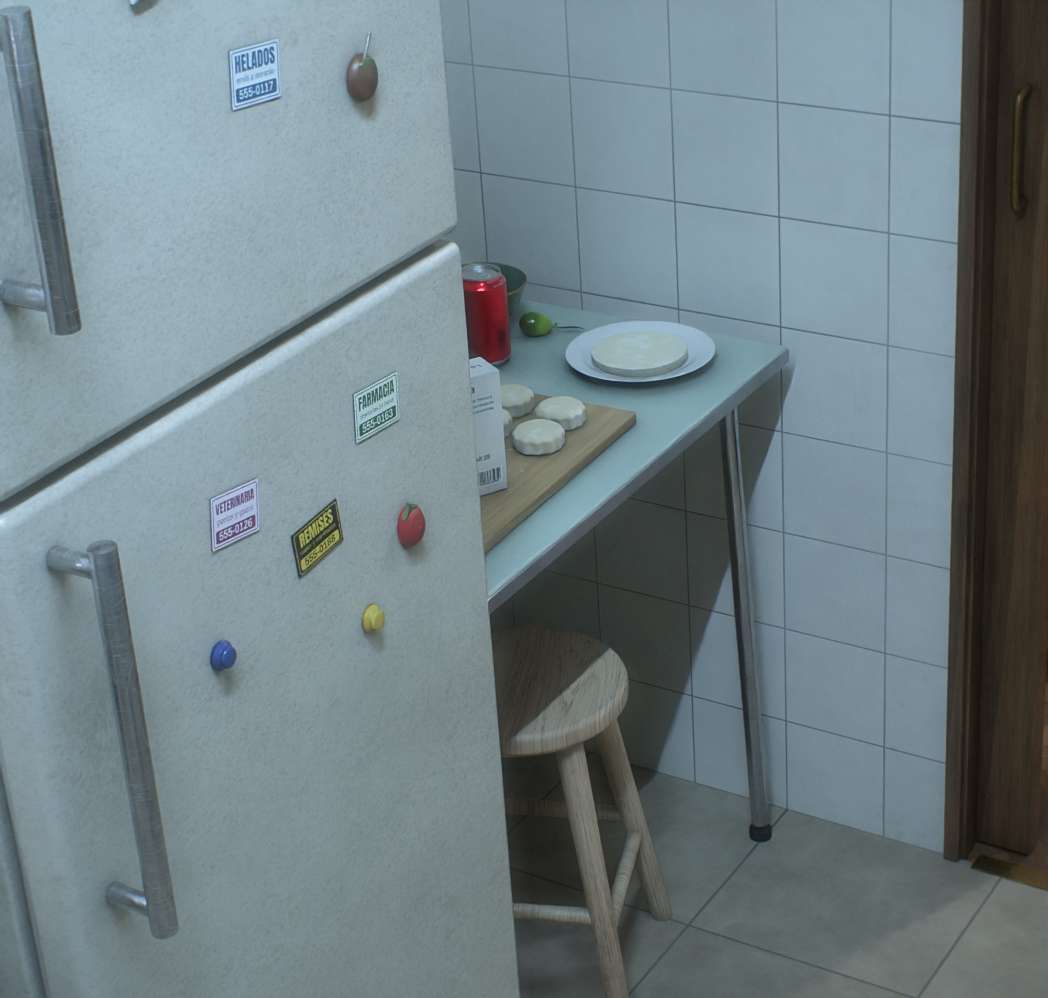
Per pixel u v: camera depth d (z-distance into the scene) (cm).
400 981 223.0
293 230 185.5
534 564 248.1
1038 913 307.5
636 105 295.9
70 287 155.4
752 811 324.0
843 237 287.9
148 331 172.5
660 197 299.9
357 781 209.5
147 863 176.1
